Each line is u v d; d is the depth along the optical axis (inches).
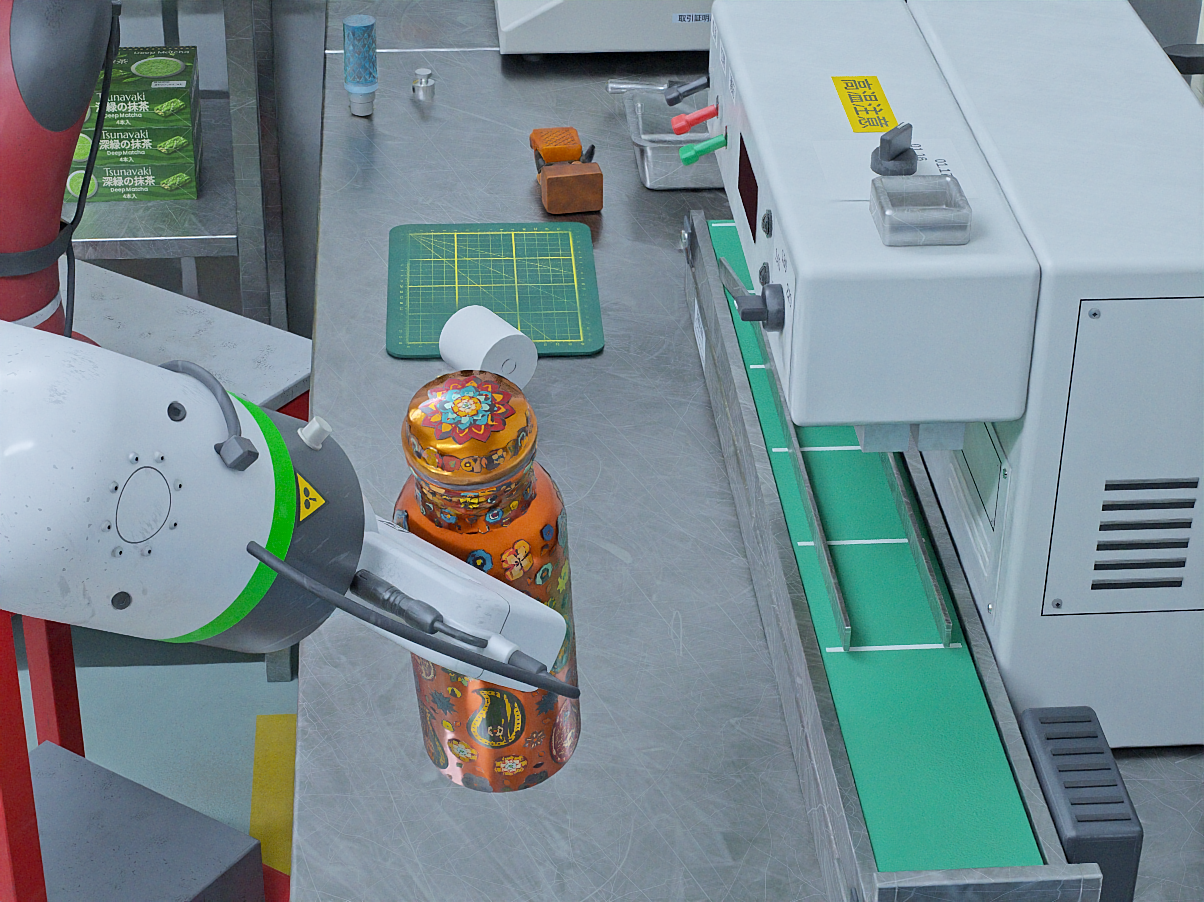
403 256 85.42
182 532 36.69
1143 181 59.16
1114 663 61.06
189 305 89.20
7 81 76.66
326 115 95.99
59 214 80.30
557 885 58.02
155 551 36.39
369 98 95.54
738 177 64.62
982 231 56.72
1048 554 59.26
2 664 75.96
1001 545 60.01
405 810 60.28
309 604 40.03
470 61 100.80
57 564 35.16
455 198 89.75
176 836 95.97
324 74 99.56
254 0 118.95
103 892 93.15
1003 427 59.68
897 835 55.09
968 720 58.71
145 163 111.33
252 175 107.71
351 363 79.23
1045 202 58.09
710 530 71.13
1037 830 55.05
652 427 76.03
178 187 112.05
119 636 124.37
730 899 57.67
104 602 36.57
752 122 62.23
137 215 110.99
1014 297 55.70
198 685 120.96
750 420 70.25
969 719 58.74
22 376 35.30
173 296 89.78
